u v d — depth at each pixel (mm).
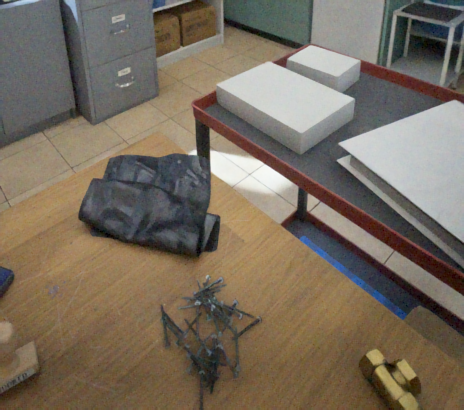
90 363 436
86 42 2079
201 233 573
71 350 449
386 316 466
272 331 457
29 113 2097
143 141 791
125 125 2217
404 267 1367
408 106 891
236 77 951
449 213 568
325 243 1256
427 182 625
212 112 905
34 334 466
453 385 402
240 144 786
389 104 901
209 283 513
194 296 493
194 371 424
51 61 2108
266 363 428
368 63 1030
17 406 403
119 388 413
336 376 414
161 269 535
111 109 2281
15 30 1951
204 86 2575
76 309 491
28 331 470
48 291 514
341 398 397
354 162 709
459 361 812
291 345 443
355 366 421
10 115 2033
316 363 426
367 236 1487
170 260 546
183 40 2931
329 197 638
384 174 645
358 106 900
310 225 1322
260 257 544
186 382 415
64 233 596
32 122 2119
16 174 1891
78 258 556
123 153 760
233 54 2996
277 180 1774
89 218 595
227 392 406
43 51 2067
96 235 588
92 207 604
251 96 869
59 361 439
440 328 871
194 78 2680
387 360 425
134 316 480
